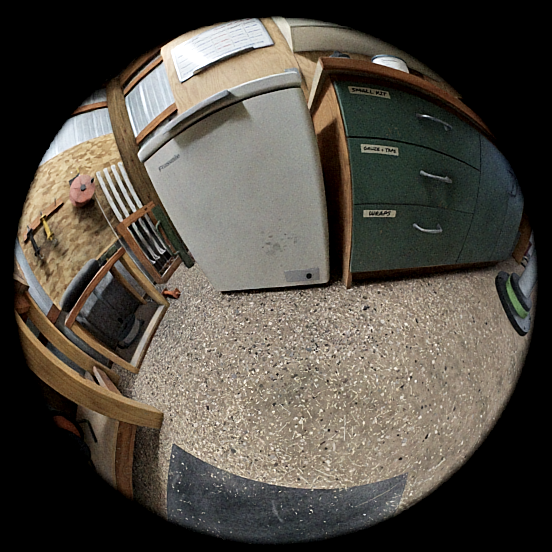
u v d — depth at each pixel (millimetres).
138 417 280
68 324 229
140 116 458
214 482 187
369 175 314
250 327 667
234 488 174
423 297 507
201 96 416
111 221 711
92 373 353
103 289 703
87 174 351
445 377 252
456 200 241
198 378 530
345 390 390
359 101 165
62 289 316
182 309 867
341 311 607
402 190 312
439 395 223
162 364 597
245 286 764
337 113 232
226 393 469
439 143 146
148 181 920
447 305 422
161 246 1328
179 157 341
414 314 477
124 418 221
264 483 195
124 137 484
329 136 395
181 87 316
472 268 445
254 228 528
